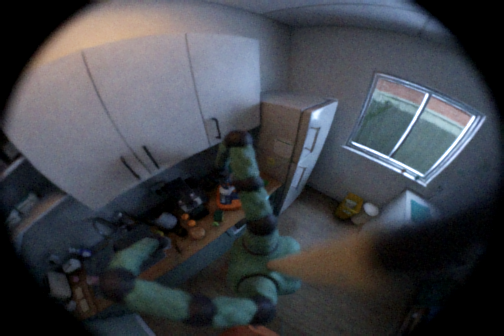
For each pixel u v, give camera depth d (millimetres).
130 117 377
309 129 773
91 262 534
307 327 654
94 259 563
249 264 494
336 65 917
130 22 246
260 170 1380
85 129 273
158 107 434
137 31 306
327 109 842
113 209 728
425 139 1482
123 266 193
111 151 381
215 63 470
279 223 1763
